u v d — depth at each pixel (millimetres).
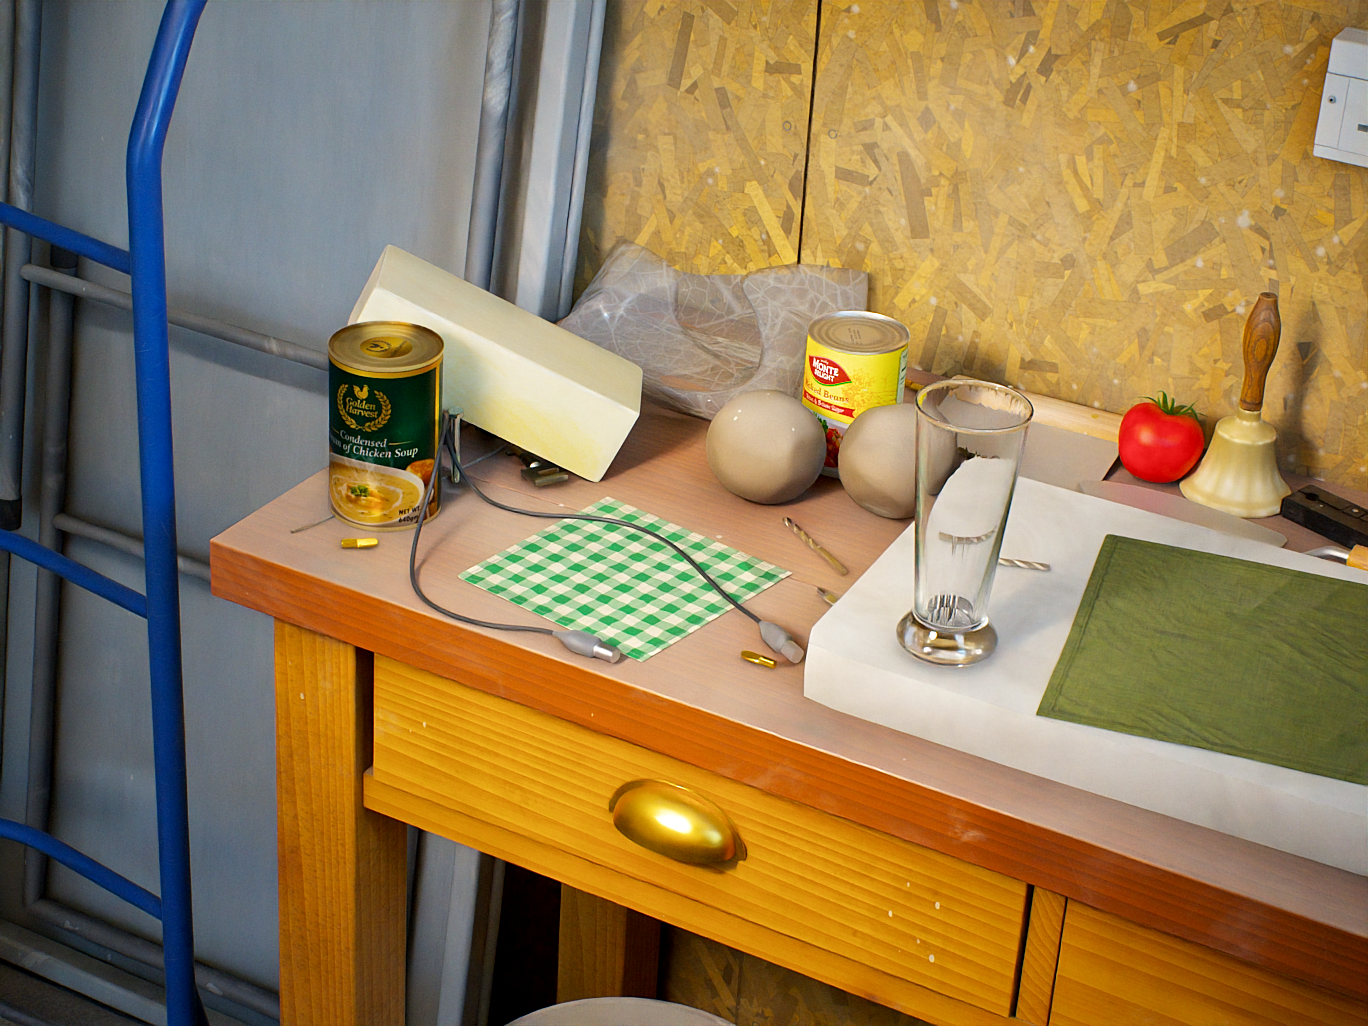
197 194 2378
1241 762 1602
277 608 1847
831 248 2167
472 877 2385
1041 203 2060
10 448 2492
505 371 1919
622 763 1793
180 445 2460
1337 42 1864
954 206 2098
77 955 2677
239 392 2412
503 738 1837
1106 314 2070
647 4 2163
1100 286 2063
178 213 2394
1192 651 1712
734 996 2534
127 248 2431
